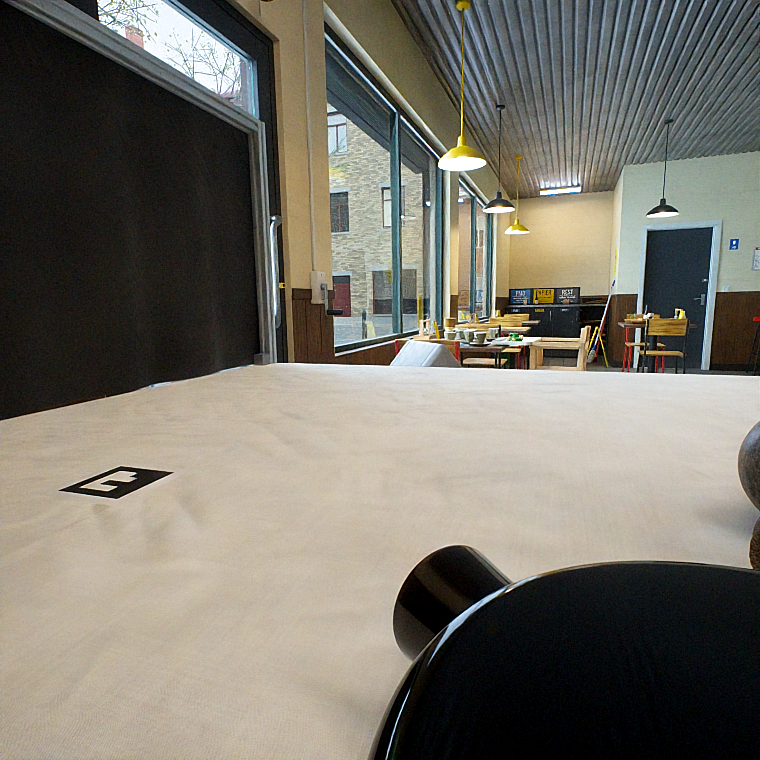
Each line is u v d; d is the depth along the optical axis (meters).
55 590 0.250
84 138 0.751
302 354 2.218
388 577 0.257
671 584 0.136
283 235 2.079
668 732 0.087
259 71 1.889
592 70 4.039
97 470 0.435
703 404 0.658
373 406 0.683
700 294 6.918
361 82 2.939
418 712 0.095
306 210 2.200
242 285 1.153
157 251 0.903
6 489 0.393
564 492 0.366
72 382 0.765
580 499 0.352
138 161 0.857
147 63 0.807
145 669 0.195
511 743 0.087
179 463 0.450
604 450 0.465
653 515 0.324
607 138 5.756
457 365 2.213
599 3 3.126
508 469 0.418
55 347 0.735
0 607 0.237
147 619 0.226
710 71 4.095
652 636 0.113
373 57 2.842
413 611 0.162
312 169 2.236
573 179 7.702
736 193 6.530
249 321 1.179
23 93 0.670
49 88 0.705
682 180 6.728
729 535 0.295
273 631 0.216
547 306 8.683
